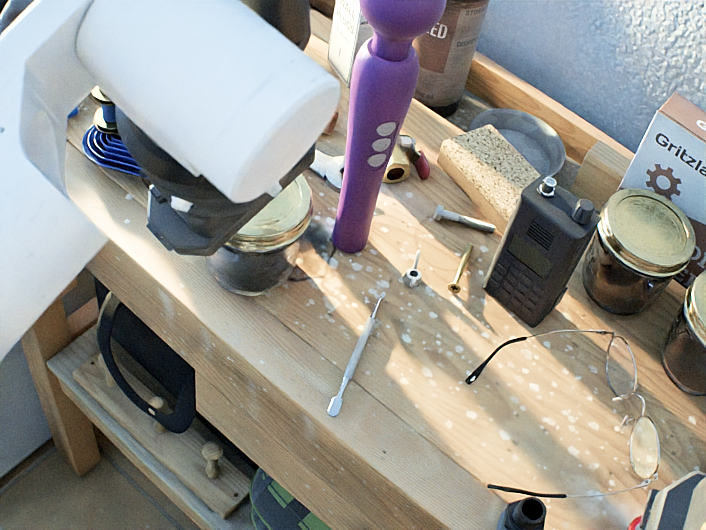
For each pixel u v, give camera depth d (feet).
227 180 1.085
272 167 1.151
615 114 2.954
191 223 1.594
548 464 2.064
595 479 2.051
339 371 2.155
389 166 2.509
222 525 3.377
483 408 2.143
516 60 3.115
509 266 2.250
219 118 1.048
